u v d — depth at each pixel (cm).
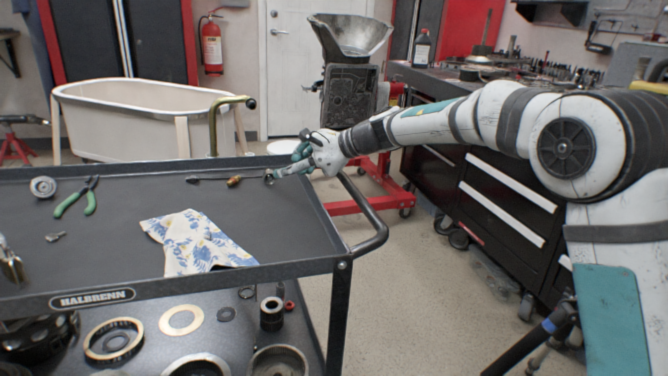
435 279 191.1
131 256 61.0
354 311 168.0
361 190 277.3
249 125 351.0
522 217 163.1
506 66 229.5
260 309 89.8
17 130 299.9
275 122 357.1
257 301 100.1
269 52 329.4
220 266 60.1
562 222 143.5
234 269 55.1
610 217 33.1
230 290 103.2
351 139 75.3
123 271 57.7
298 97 353.1
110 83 225.9
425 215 249.5
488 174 181.5
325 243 67.5
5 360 76.8
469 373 142.7
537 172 38.3
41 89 293.0
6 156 277.9
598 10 203.7
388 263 200.7
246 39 319.6
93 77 258.8
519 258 166.2
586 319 36.0
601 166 32.1
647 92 34.6
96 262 59.2
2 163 279.4
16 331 76.4
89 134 192.5
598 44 199.5
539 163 37.7
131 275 57.0
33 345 78.1
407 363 145.1
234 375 80.2
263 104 344.9
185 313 94.9
